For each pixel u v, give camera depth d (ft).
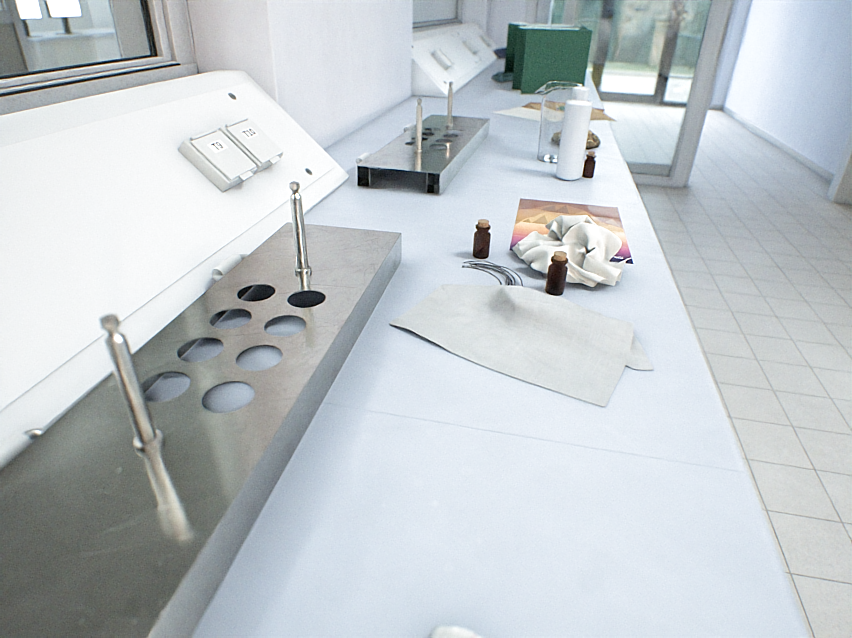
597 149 4.226
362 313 1.795
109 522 0.981
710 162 15.789
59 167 1.850
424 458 1.331
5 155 1.722
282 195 2.726
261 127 2.952
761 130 19.385
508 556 1.098
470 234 2.610
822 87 15.253
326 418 1.449
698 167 15.234
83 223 1.794
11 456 1.187
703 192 13.146
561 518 1.182
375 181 3.266
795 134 16.652
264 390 1.329
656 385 1.606
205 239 2.164
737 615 0.992
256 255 2.018
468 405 1.509
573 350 1.744
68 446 1.144
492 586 1.039
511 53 8.151
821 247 10.270
